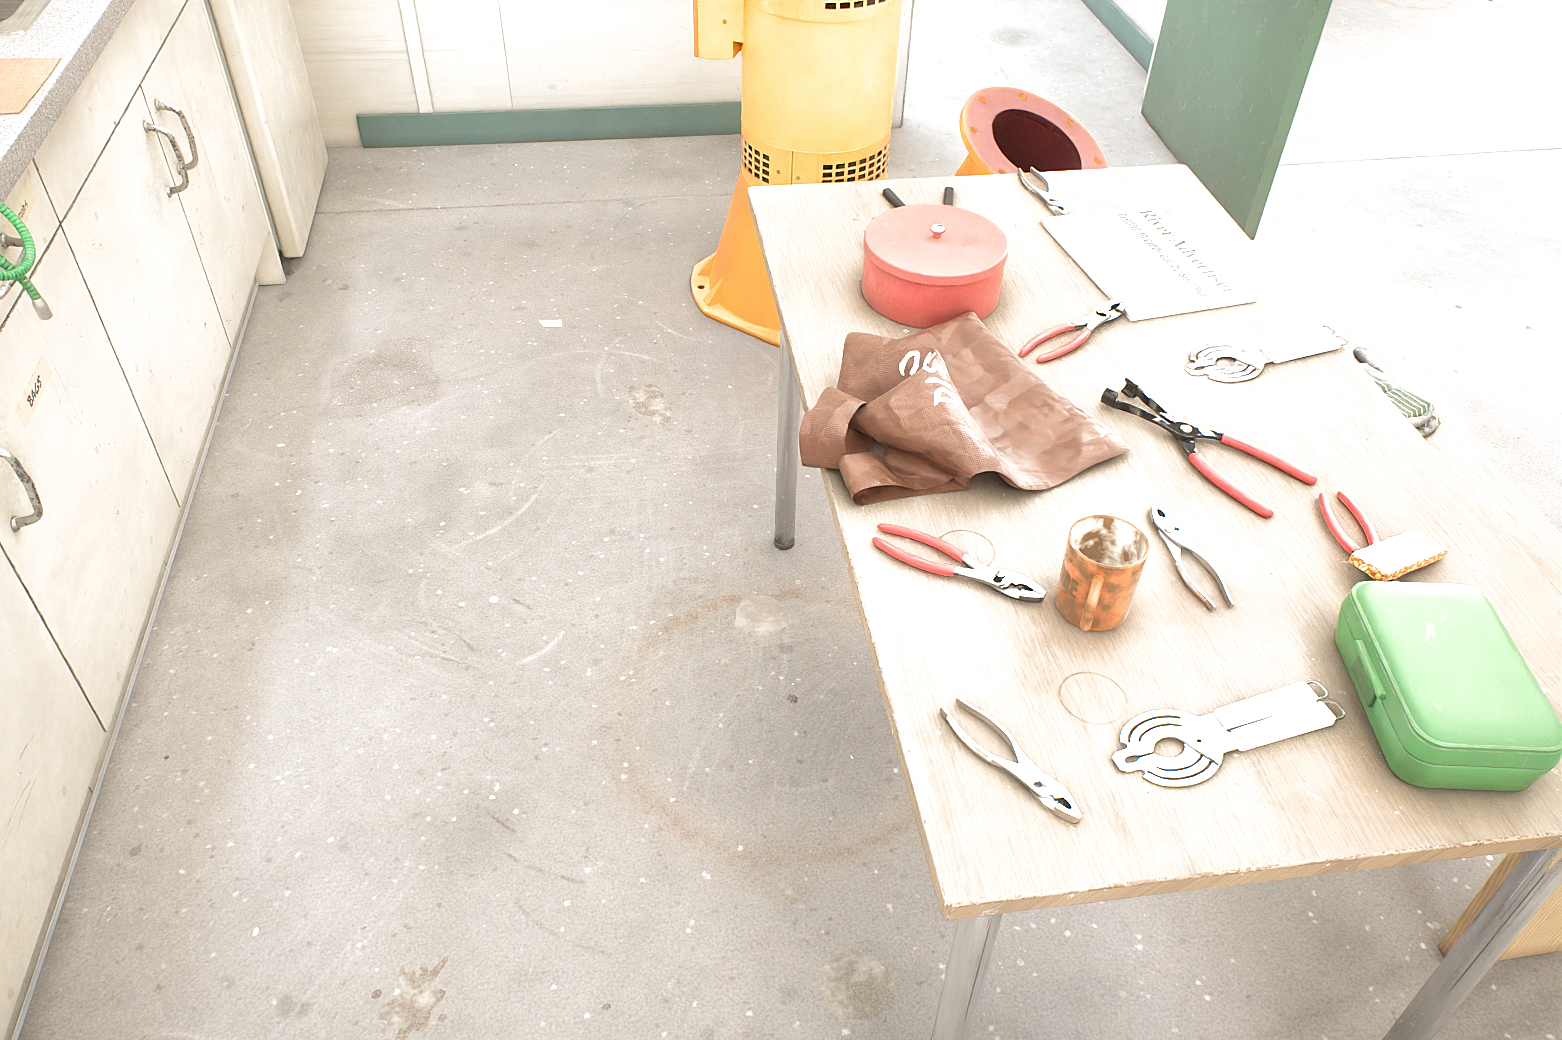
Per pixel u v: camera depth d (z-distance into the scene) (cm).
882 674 121.2
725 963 176.6
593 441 265.3
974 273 162.4
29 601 165.6
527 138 371.4
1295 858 106.8
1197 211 194.6
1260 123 322.5
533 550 239.4
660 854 189.6
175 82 241.7
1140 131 388.9
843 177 277.8
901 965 177.1
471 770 200.4
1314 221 347.1
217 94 267.9
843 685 215.8
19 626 162.4
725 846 190.9
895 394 141.1
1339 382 160.5
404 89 357.5
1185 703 119.4
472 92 360.9
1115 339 166.9
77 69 186.7
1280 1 309.9
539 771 200.6
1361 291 319.4
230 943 177.4
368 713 208.7
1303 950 180.7
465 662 217.6
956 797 110.5
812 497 253.3
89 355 190.8
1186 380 160.0
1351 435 152.1
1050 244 185.8
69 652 175.8
